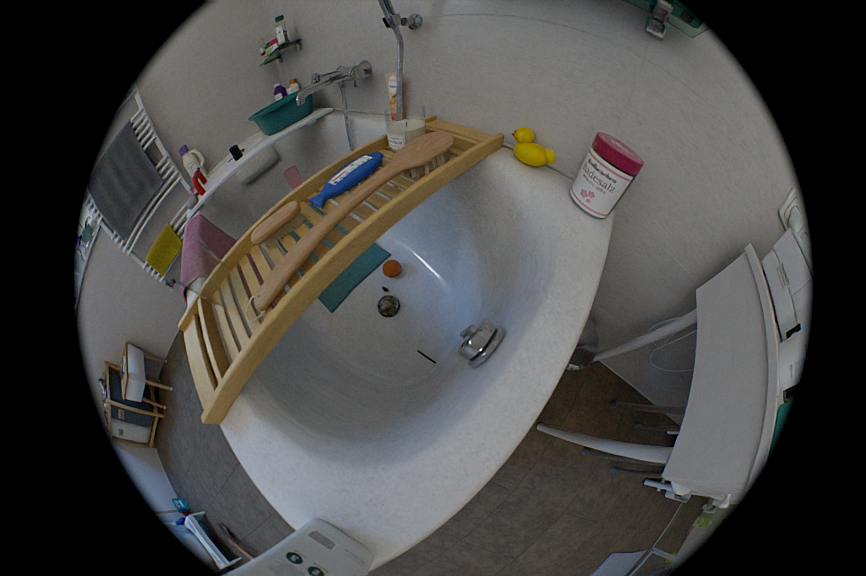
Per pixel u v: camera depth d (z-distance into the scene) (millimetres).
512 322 273
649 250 318
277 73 532
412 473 144
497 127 378
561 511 412
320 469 137
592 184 255
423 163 281
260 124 458
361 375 494
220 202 568
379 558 81
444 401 249
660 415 540
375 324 636
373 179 262
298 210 254
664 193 221
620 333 540
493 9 144
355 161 310
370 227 240
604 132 238
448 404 228
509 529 398
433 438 172
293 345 408
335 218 238
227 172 418
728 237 132
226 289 220
